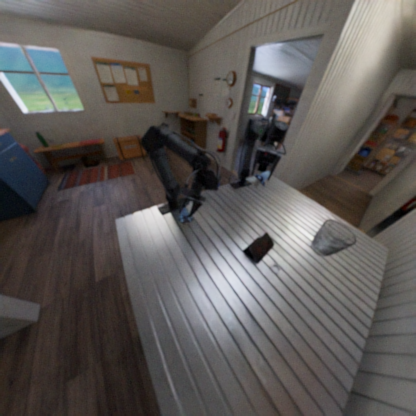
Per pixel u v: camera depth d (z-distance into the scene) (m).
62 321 0.861
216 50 2.026
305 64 3.012
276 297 0.478
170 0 1.397
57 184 2.076
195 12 1.592
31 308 0.834
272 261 0.590
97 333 0.848
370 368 0.381
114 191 2.071
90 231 1.473
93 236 1.430
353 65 1.138
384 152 4.210
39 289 0.981
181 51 2.524
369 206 2.454
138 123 2.958
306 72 3.477
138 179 2.391
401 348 0.356
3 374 0.628
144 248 0.576
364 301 0.480
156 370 0.311
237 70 1.877
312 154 1.935
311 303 0.467
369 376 0.369
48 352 0.733
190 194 0.535
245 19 1.488
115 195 2.000
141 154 3.083
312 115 1.277
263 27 1.375
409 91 2.008
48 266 1.125
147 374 0.739
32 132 2.037
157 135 0.493
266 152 0.505
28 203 1.483
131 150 2.898
